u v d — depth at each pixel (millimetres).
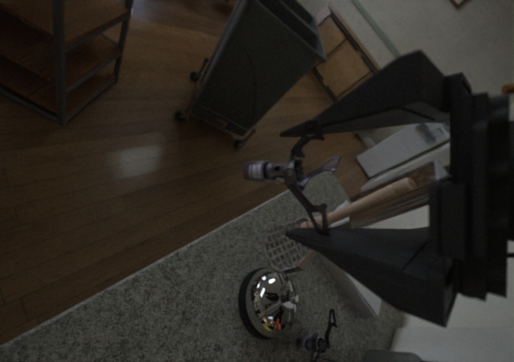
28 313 773
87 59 1078
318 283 389
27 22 769
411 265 106
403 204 235
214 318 269
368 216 263
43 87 1087
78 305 209
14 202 885
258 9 988
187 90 1751
